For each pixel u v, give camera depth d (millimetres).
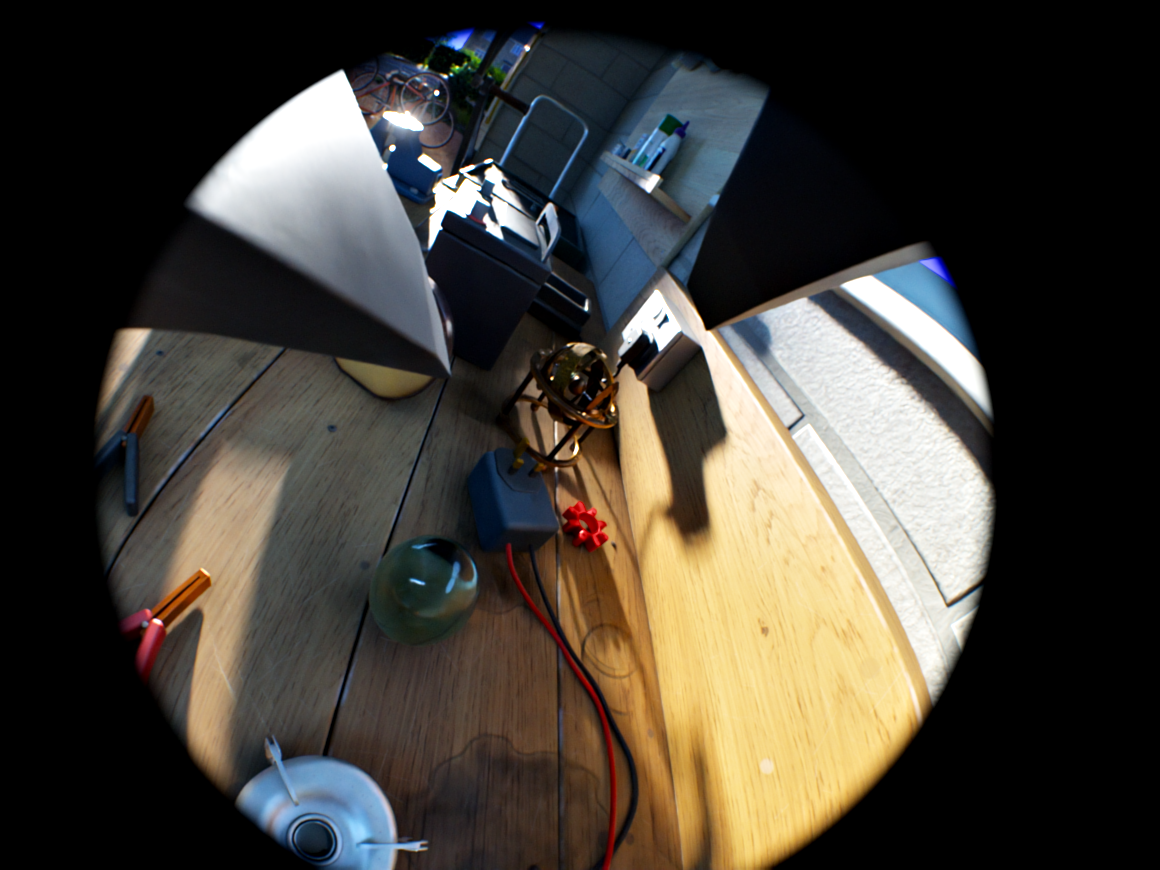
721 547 353
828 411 358
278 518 259
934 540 241
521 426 488
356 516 294
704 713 298
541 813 232
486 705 260
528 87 2087
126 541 196
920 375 287
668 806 279
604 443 580
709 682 307
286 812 146
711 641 322
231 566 224
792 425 392
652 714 328
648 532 450
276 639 215
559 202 2573
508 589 329
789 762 227
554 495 440
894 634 212
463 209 405
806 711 233
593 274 1244
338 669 225
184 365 281
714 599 337
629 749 290
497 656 287
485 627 296
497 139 2301
